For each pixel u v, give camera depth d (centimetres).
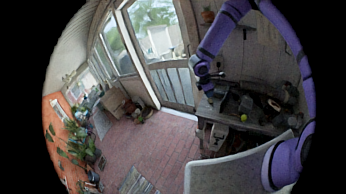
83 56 169.2
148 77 139.0
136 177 96.7
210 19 34.4
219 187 16.4
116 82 207.1
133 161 117.5
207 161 23.4
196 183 19.3
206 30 48.1
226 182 16.8
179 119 156.7
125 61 129.8
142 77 130.2
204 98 63.3
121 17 57.0
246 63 50.2
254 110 44.2
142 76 129.7
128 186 85.3
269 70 39.1
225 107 53.0
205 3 29.5
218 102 57.4
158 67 112.7
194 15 41.2
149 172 102.1
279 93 33.4
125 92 215.2
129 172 103.0
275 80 39.2
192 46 62.2
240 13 11.4
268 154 14.2
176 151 118.5
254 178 13.4
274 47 23.3
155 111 186.1
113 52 123.4
